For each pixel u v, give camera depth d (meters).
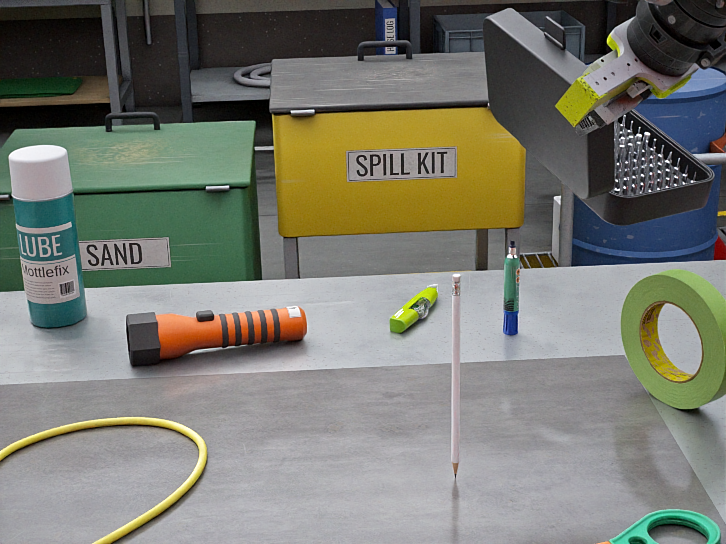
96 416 1.187
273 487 1.059
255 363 1.291
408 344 1.327
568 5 5.669
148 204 2.657
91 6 5.541
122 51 5.464
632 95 0.908
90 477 1.082
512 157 2.668
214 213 2.673
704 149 2.765
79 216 2.657
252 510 1.026
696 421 1.153
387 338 1.342
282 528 1.000
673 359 1.277
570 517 1.005
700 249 2.854
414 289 1.471
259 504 1.034
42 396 1.229
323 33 5.648
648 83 0.907
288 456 1.108
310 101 2.638
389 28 5.199
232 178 2.671
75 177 2.706
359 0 5.605
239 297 1.461
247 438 1.140
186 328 1.290
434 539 0.980
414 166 2.662
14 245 2.672
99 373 1.278
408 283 1.489
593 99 0.865
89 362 1.303
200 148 2.902
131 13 5.563
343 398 1.210
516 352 1.302
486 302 1.429
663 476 1.061
